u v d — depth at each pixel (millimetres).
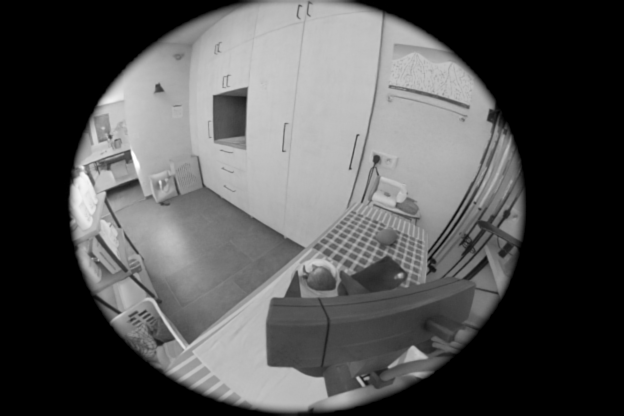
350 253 460
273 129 1147
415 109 582
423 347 646
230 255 1379
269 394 135
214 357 180
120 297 646
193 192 2316
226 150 1644
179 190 2191
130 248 1157
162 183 1922
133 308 535
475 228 578
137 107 1299
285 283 359
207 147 1906
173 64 1320
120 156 3064
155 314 661
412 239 527
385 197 720
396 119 666
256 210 1732
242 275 1212
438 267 792
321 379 166
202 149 2026
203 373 146
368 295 73
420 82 494
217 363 171
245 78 1072
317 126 936
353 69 638
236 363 179
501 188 425
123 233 828
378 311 53
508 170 373
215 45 1024
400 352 52
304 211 1307
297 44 706
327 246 479
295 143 1089
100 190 1659
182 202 2037
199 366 156
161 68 1231
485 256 552
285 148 1159
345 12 437
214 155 1857
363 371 55
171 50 1149
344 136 866
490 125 367
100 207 540
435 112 527
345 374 63
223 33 933
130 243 955
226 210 1990
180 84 1601
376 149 806
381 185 874
